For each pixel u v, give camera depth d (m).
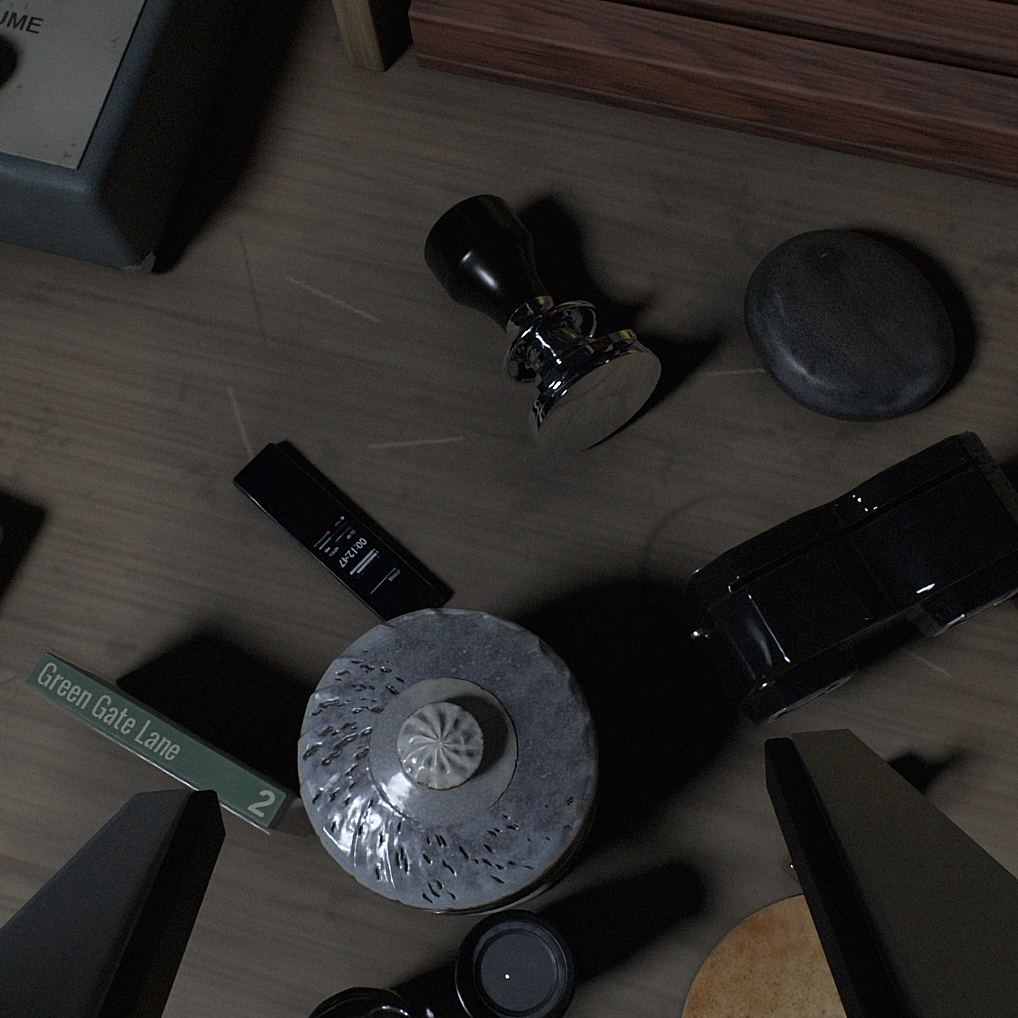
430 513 0.545
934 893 0.074
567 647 0.525
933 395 0.527
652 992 0.487
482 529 0.541
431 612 0.437
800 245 0.536
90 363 0.575
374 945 0.499
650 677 0.520
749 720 0.512
